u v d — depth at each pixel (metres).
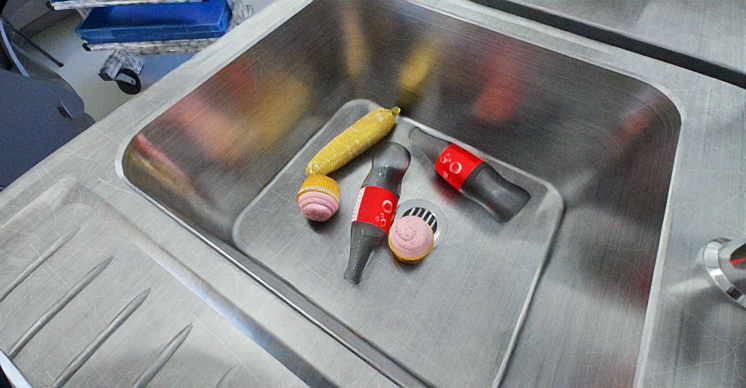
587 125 0.394
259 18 0.382
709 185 0.258
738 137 0.284
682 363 0.192
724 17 0.381
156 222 0.243
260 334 0.204
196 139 0.352
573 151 0.431
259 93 0.401
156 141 0.314
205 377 0.195
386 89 0.544
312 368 0.192
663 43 0.353
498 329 0.387
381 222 0.410
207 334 0.208
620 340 0.219
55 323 0.212
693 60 0.347
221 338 0.207
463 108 0.482
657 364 0.192
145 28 1.285
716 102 0.306
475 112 0.475
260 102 0.409
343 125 0.559
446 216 0.467
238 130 0.398
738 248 0.205
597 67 0.342
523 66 0.385
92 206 0.256
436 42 0.427
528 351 0.336
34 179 0.264
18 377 0.101
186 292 0.222
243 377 0.195
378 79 0.537
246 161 0.434
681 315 0.207
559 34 0.362
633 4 0.394
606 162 0.394
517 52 0.377
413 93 0.517
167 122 0.316
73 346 0.205
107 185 0.261
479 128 0.493
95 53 1.765
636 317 0.217
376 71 0.526
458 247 0.442
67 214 0.254
